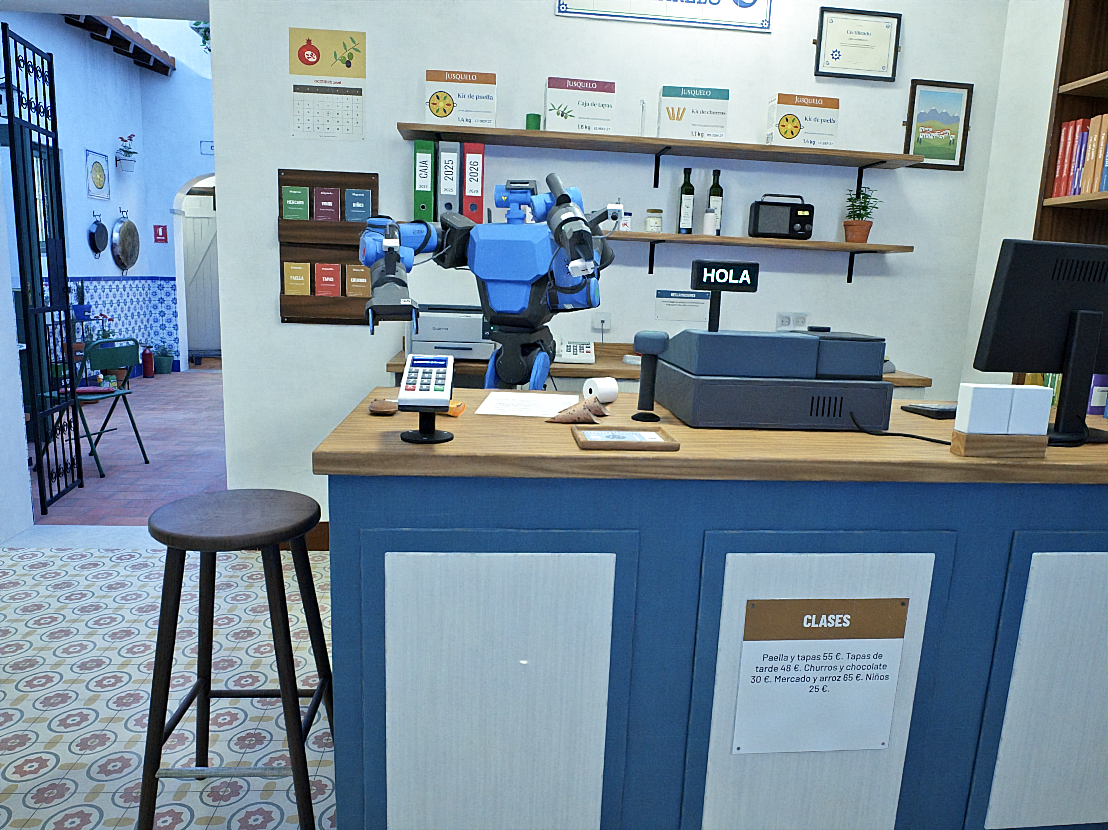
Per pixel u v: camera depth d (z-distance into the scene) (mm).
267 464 3217
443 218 2262
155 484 4184
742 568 1272
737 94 3116
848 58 3122
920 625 1327
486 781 1302
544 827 1330
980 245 3326
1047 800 1428
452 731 1277
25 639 2413
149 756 1434
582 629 1265
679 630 1297
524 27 2987
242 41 2897
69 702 2080
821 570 1287
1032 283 1431
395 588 1219
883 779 1381
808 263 3279
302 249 3054
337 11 2910
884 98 3176
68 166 6656
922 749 1383
